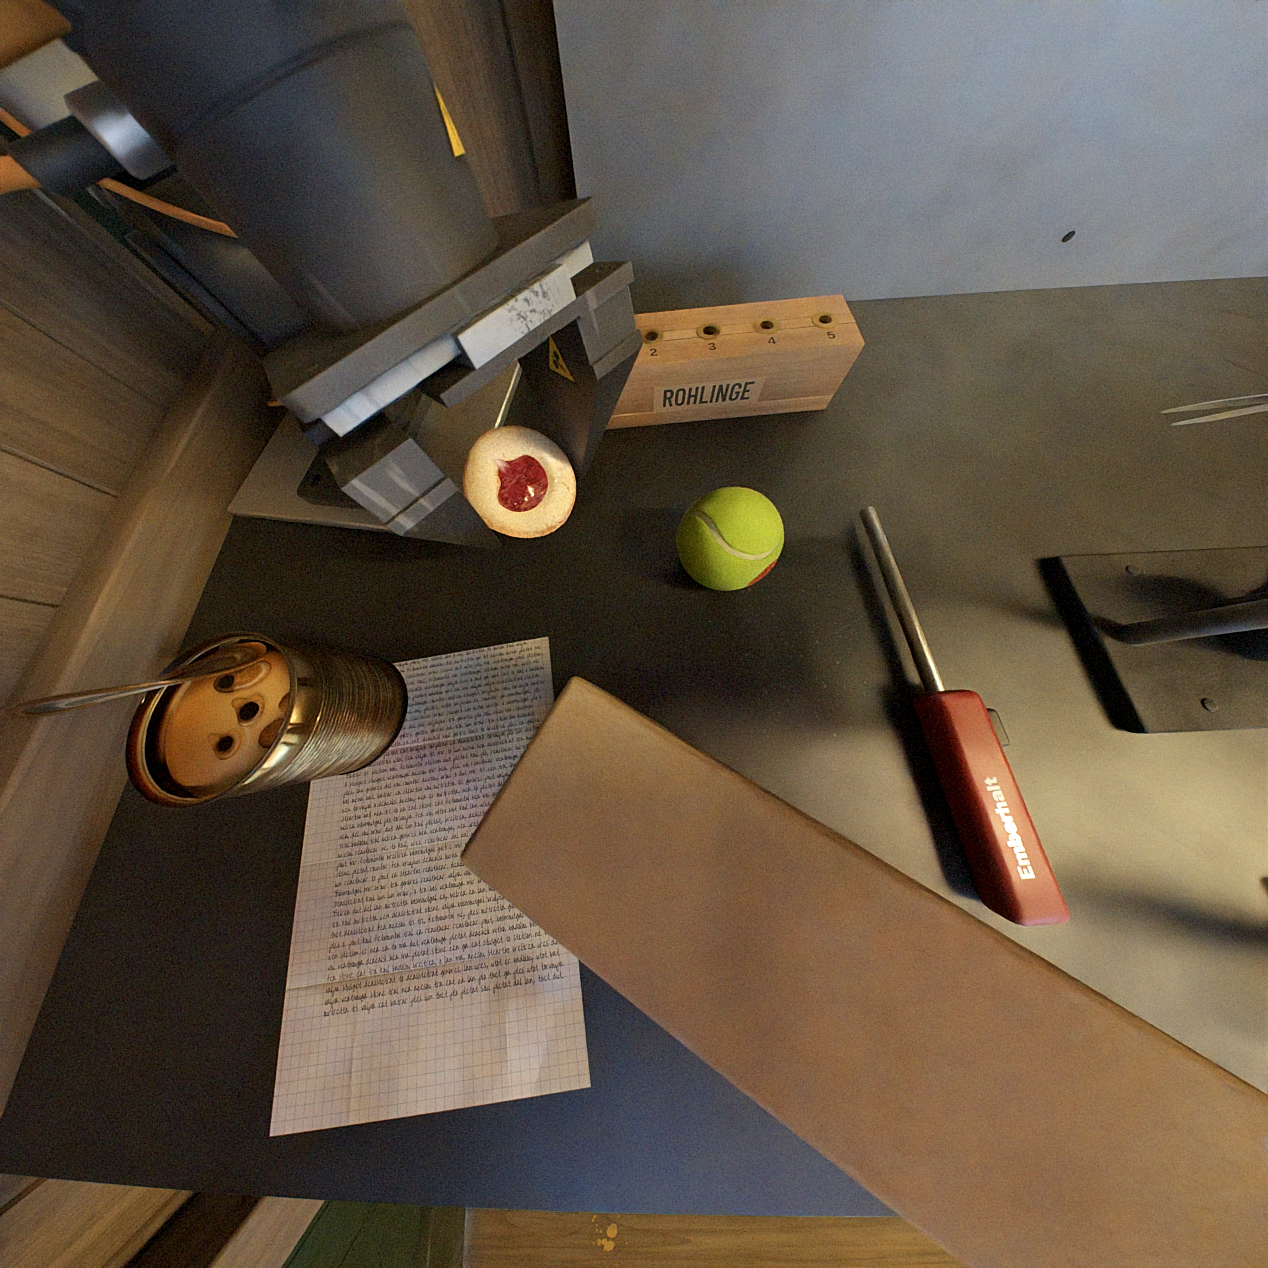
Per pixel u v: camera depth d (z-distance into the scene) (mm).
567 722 102
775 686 211
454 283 80
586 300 100
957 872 175
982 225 275
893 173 246
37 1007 189
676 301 323
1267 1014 150
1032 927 166
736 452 273
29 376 217
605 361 117
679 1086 154
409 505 101
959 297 321
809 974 80
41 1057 168
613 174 243
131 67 51
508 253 82
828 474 261
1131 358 285
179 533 266
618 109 216
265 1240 268
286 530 271
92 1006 174
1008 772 170
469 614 238
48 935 195
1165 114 221
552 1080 156
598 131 224
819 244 285
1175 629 179
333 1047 164
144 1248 241
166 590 257
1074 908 167
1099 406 270
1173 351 286
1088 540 232
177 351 294
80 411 238
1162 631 183
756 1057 75
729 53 198
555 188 279
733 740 202
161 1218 251
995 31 192
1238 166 244
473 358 89
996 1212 66
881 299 326
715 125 224
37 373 220
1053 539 234
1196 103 216
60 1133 158
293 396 71
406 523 102
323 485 259
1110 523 236
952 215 269
